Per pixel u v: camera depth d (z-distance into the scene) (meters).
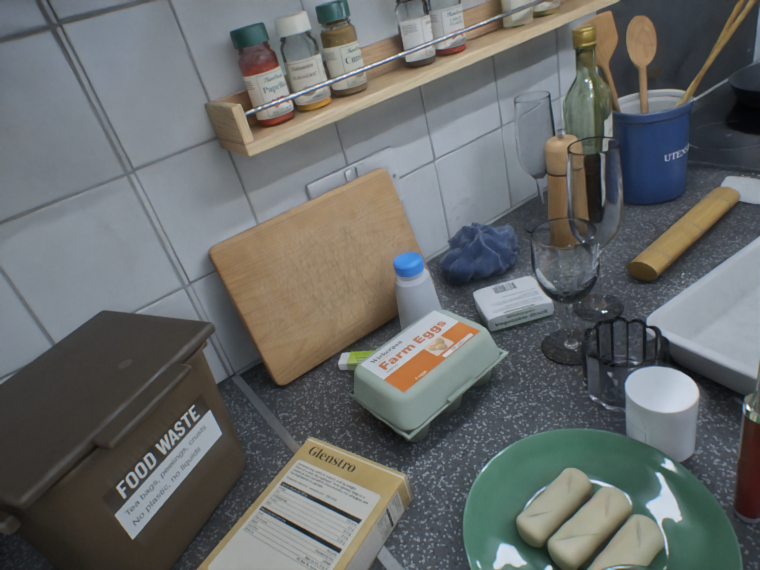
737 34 1.239
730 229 0.756
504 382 0.607
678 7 1.078
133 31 0.552
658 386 0.469
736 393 0.522
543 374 0.603
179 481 0.498
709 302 0.599
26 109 0.522
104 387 0.459
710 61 0.740
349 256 0.722
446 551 0.456
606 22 0.774
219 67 0.610
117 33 0.544
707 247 0.733
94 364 0.496
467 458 0.531
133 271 0.623
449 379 0.552
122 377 0.466
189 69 0.592
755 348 0.559
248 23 0.614
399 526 0.486
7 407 0.469
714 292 0.601
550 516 0.433
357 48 0.632
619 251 0.775
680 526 0.420
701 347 0.516
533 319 0.684
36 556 0.557
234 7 0.601
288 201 0.708
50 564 0.544
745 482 0.397
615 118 0.832
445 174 0.854
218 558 0.462
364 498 0.478
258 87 0.583
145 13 0.553
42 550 0.492
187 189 0.629
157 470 0.474
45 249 0.566
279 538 0.464
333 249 0.711
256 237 0.663
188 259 0.654
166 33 0.569
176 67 0.584
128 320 0.554
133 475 0.452
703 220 0.746
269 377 0.718
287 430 0.624
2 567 0.556
